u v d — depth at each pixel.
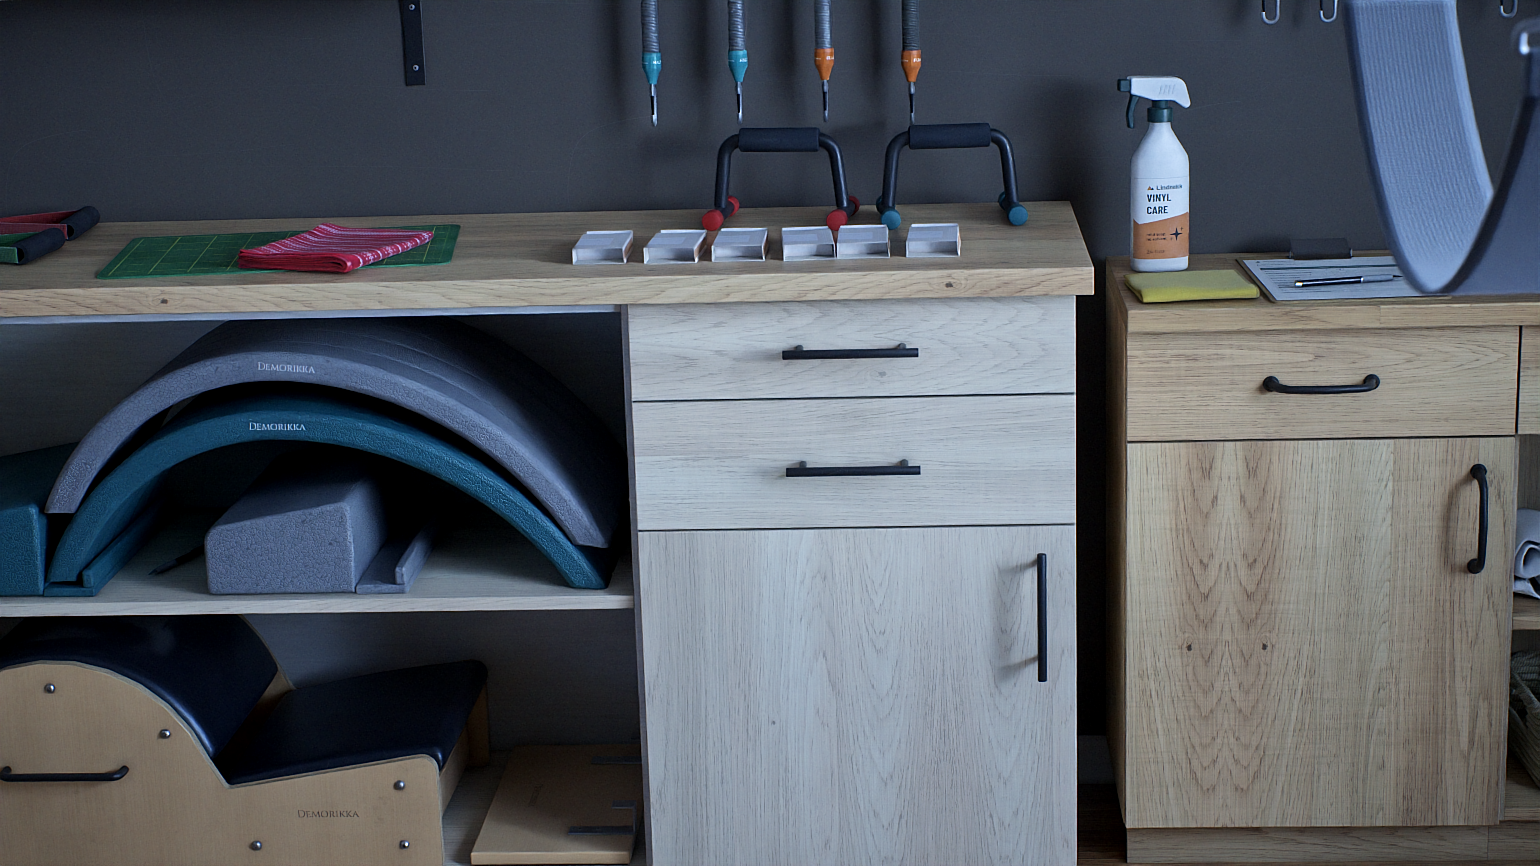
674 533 3.331
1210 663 3.461
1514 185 1.048
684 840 3.436
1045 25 3.636
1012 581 3.323
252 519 3.405
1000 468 3.286
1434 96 1.384
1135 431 3.388
